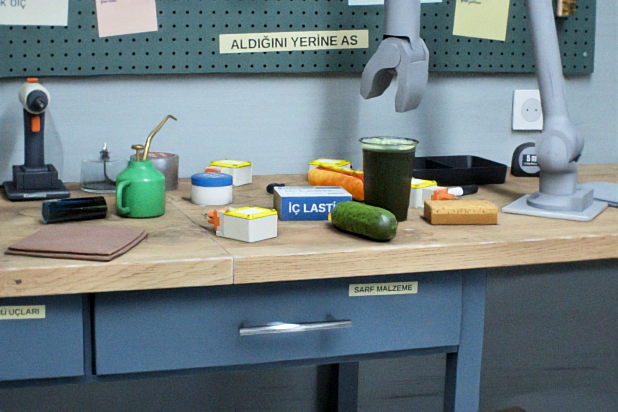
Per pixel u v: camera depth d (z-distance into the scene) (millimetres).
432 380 2552
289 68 2296
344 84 2364
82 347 1653
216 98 2286
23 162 2189
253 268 1676
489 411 2497
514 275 2569
